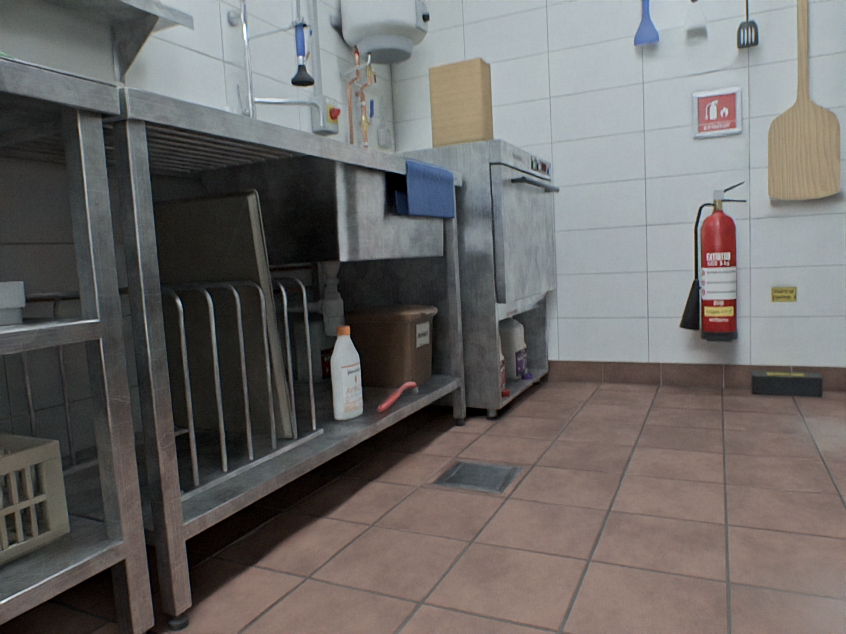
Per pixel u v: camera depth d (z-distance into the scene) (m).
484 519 1.422
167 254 1.494
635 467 1.701
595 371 2.791
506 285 2.167
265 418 1.477
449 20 2.905
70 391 1.533
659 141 2.570
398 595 1.120
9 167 1.400
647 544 1.258
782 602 1.027
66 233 1.526
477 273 2.199
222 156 1.525
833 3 2.256
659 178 2.587
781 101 2.365
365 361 2.083
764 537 1.257
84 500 1.183
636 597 1.070
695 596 1.061
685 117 2.517
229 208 1.380
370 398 1.933
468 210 2.187
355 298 2.432
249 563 1.270
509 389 2.468
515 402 2.514
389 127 3.048
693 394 2.482
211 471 1.317
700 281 2.563
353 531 1.396
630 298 2.693
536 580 1.145
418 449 1.969
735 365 2.538
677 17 2.487
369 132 2.872
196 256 1.455
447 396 2.306
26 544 0.910
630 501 1.476
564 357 2.849
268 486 1.248
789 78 2.344
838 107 2.288
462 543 1.309
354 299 2.435
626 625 0.992
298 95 2.385
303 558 1.280
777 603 1.025
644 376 2.701
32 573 0.857
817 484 1.509
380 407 1.758
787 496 1.450
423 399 1.908
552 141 2.762
